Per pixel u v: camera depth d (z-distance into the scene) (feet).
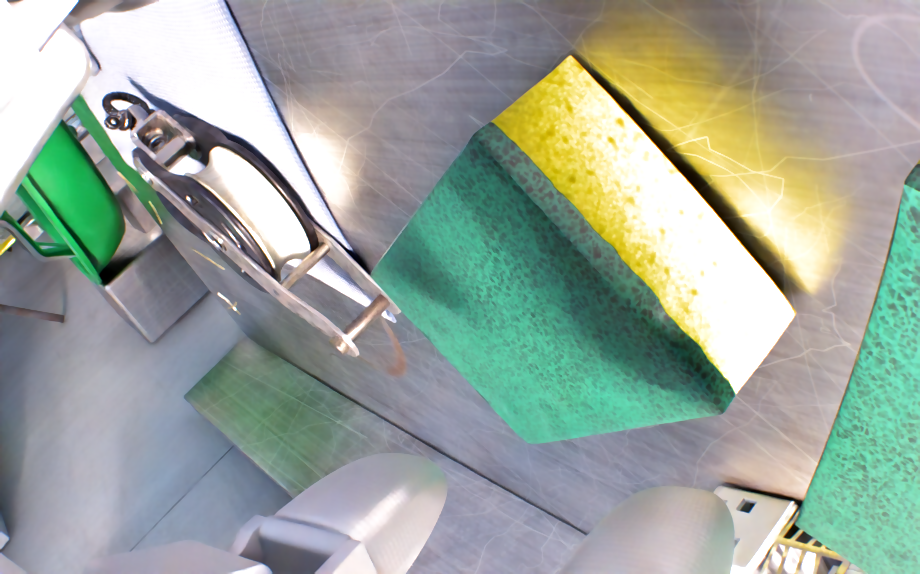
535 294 0.541
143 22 1.011
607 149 0.487
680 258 0.486
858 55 0.340
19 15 0.175
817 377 0.553
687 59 0.432
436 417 1.425
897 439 0.358
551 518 1.352
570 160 0.477
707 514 0.374
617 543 0.360
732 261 0.497
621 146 0.491
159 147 1.175
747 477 0.747
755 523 0.708
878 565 0.449
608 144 0.488
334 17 0.670
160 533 1.952
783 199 0.456
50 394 2.933
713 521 0.370
